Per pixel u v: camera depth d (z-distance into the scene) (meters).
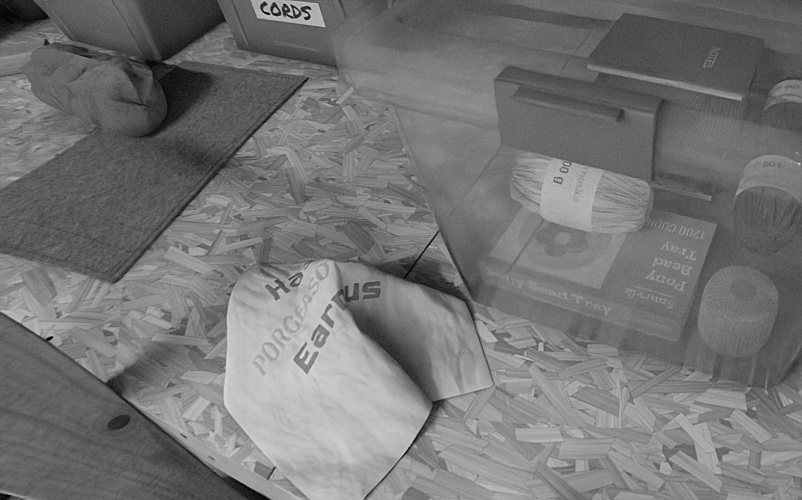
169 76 0.996
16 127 0.880
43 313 0.604
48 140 0.854
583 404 0.574
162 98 0.859
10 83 0.987
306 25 0.961
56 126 0.884
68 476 0.499
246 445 0.508
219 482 0.673
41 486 0.483
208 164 0.810
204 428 0.515
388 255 0.707
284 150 0.847
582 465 0.525
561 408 0.570
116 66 0.801
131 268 0.661
